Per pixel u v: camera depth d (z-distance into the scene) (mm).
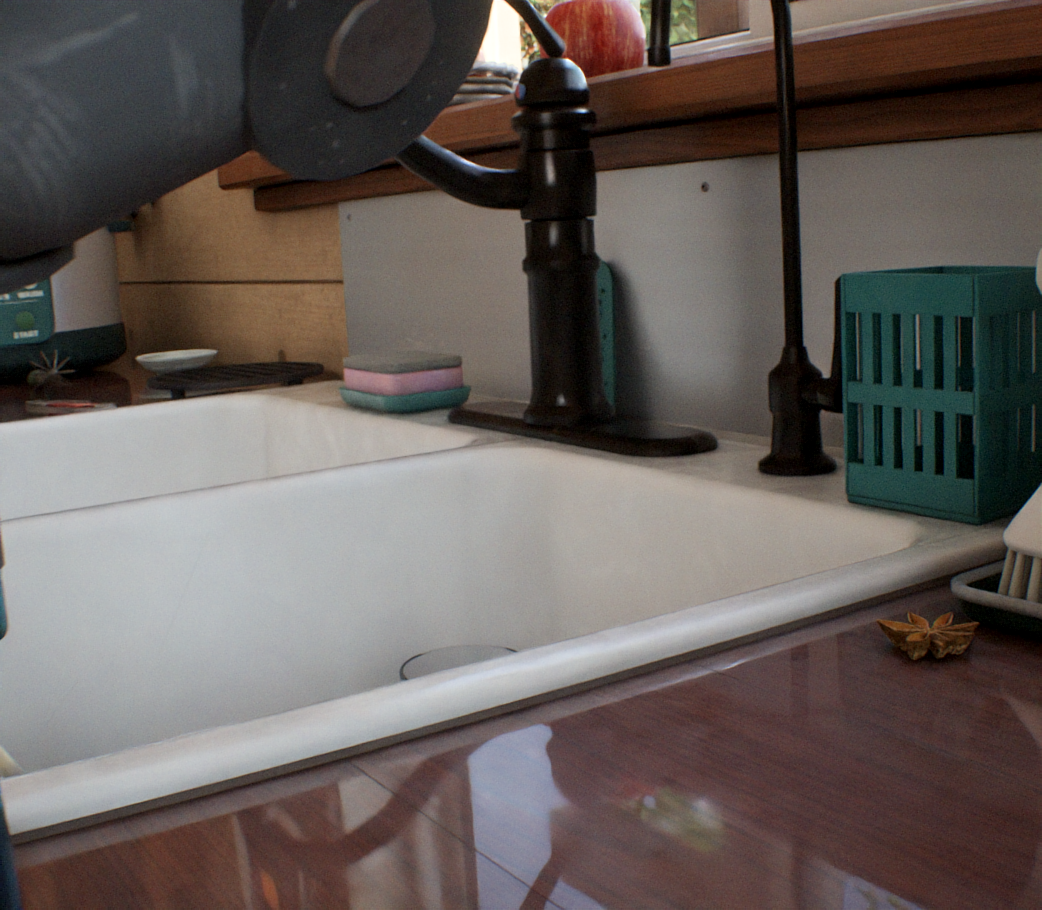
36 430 1087
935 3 784
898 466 623
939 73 619
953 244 683
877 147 716
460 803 331
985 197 661
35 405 1204
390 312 1235
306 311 1407
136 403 1253
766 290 809
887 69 643
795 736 361
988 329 534
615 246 931
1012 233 650
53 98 66
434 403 999
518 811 325
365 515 766
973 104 643
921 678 399
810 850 294
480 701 389
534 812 323
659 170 878
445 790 339
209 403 1172
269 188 1409
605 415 840
